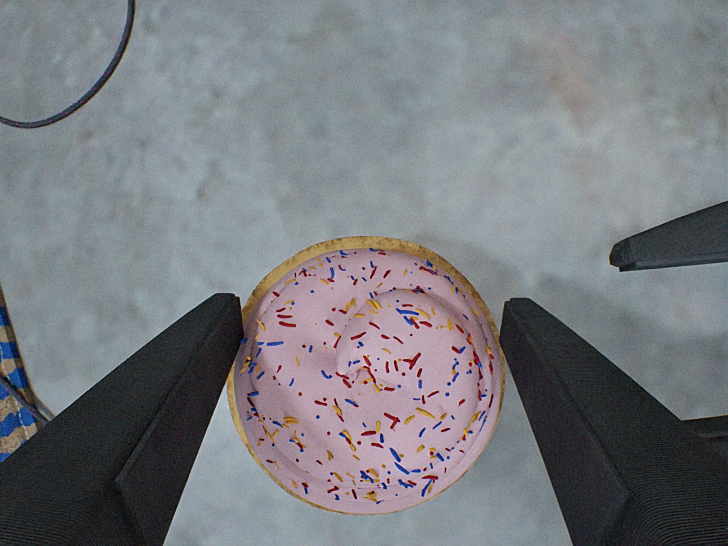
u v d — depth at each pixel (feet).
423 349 0.268
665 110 0.545
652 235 0.269
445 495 0.541
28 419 0.612
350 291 0.297
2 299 0.648
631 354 0.526
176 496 0.211
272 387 0.274
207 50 0.638
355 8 0.613
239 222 0.607
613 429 0.187
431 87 0.588
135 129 0.642
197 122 0.629
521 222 0.558
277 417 0.270
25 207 0.658
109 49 0.663
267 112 0.616
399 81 0.595
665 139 0.542
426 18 0.598
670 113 0.543
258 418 0.296
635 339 0.527
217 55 0.635
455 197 0.572
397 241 0.374
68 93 0.666
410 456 0.253
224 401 0.588
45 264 0.644
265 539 0.565
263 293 0.363
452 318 0.279
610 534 0.167
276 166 0.607
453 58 0.588
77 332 0.626
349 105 0.601
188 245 0.614
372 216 0.584
